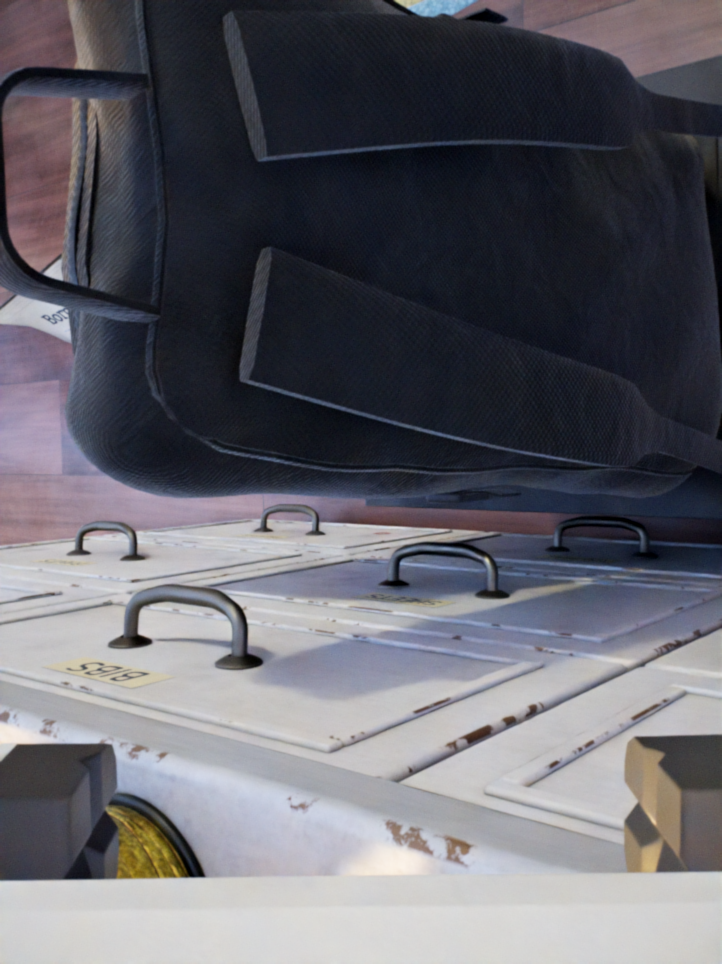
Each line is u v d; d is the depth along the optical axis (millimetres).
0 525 2040
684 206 642
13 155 1940
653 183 608
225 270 393
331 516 1453
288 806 268
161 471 398
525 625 562
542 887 54
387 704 411
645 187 600
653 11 1107
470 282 490
